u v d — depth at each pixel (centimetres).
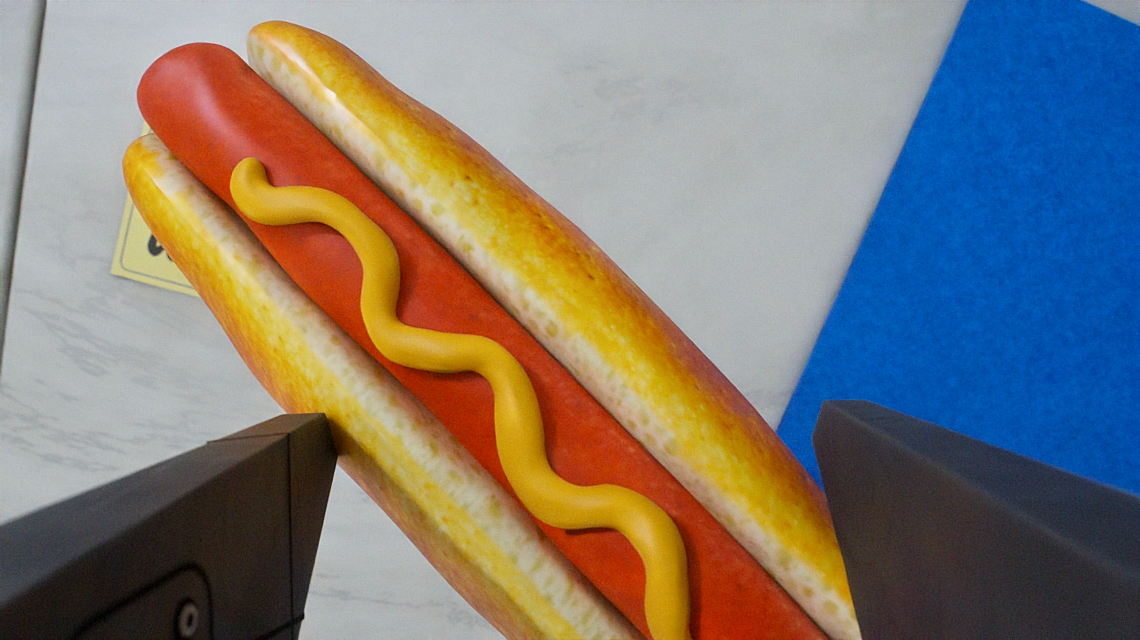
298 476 11.4
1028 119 29.9
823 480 12.7
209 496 8.7
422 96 30.4
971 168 30.1
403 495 12.5
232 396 31.3
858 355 30.6
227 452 10.0
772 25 30.1
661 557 11.0
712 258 30.7
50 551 6.6
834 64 30.1
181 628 7.9
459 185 12.9
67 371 31.3
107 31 30.3
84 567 6.5
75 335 31.2
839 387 30.7
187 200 13.1
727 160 30.5
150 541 7.5
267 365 13.3
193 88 12.7
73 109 30.6
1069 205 30.1
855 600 11.3
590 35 30.2
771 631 11.2
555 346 12.7
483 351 11.8
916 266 30.4
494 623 13.2
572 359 12.6
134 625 7.2
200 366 31.2
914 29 30.0
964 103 29.9
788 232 30.6
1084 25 29.6
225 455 9.9
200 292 13.9
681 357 13.1
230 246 12.9
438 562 13.0
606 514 11.3
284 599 10.8
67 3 30.3
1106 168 30.0
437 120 14.1
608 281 13.2
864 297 30.5
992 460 8.8
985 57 29.8
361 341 12.7
